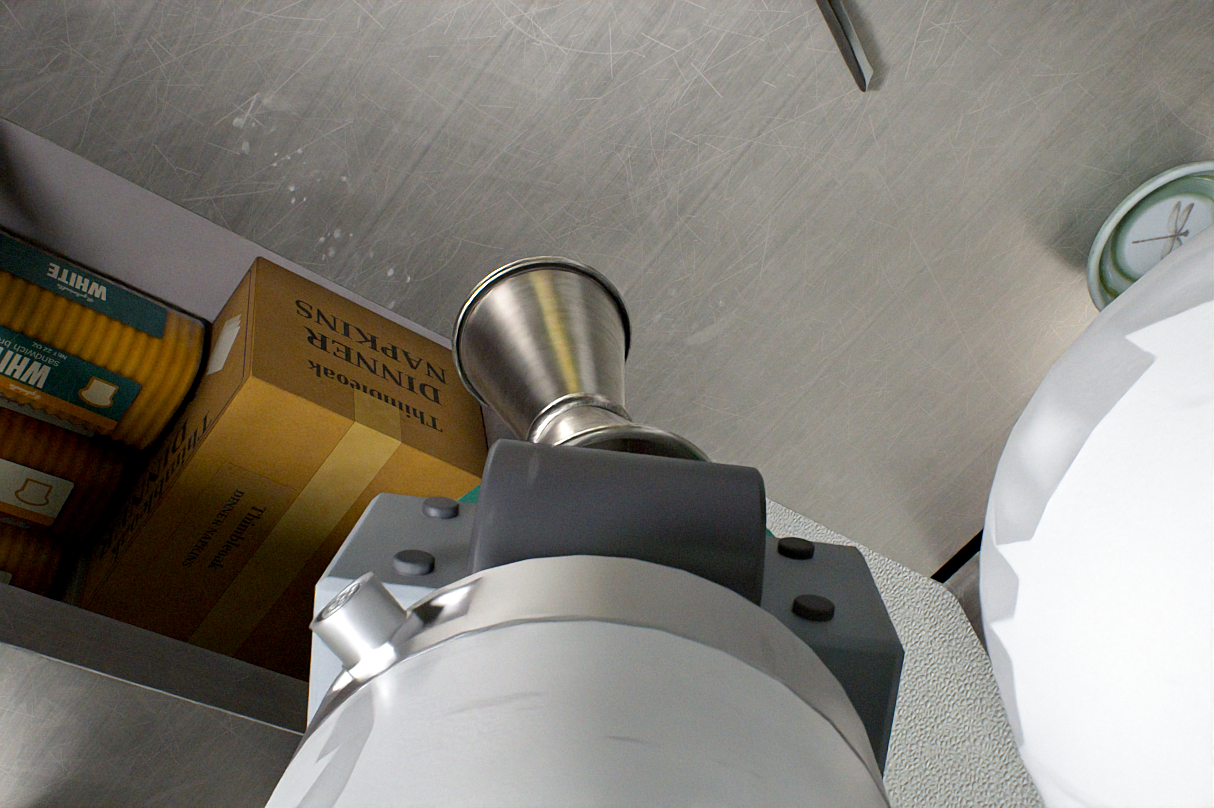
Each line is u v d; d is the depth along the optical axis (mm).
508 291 332
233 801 760
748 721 129
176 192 551
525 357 313
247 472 1171
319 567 1255
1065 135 616
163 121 531
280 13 514
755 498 191
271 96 534
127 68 516
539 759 112
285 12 514
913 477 733
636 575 157
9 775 713
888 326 665
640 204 596
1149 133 624
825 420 695
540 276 334
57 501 1252
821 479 721
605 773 109
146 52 514
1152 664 75
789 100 578
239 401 1125
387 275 594
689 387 665
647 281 622
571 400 293
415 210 577
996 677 96
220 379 1184
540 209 588
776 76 570
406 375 1276
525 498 188
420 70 539
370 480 1202
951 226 635
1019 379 703
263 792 760
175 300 1281
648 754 113
